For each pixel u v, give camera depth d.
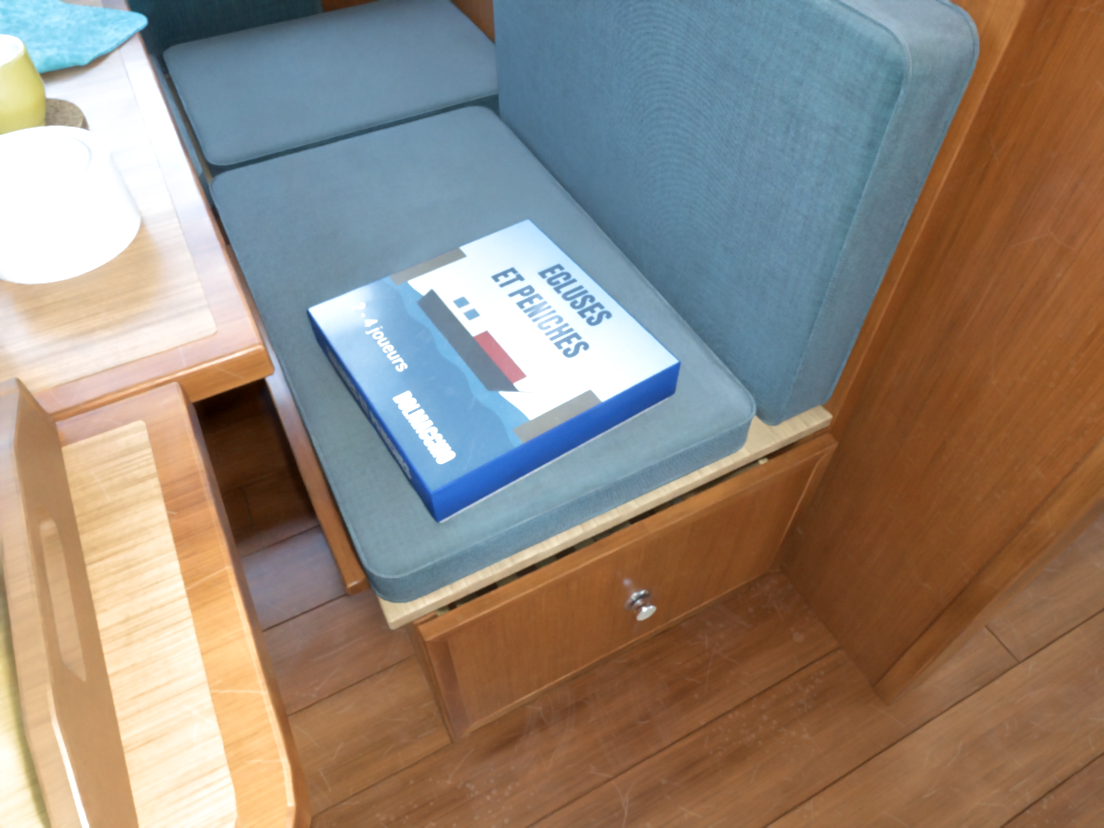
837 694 1.048
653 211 0.855
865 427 0.870
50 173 0.517
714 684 1.058
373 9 1.357
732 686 1.056
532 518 0.700
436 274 0.810
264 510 1.240
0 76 0.532
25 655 0.272
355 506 0.706
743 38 0.633
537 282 0.801
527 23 0.972
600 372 0.720
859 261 0.654
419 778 0.984
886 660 1.001
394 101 1.158
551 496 0.712
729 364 0.846
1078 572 1.161
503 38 1.067
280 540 1.205
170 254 0.497
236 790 0.295
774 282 0.719
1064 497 0.663
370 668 1.075
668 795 0.969
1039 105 0.564
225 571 0.354
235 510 1.241
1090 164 0.547
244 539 1.207
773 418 0.812
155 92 0.629
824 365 0.763
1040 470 0.679
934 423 0.773
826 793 0.969
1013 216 0.614
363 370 0.724
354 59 1.225
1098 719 1.024
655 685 1.057
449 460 0.657
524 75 1.039
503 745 1.009
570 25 0.873
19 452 0.333
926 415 0.778
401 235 0.941
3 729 0.300
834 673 1.066
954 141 0.588
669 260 0.868
